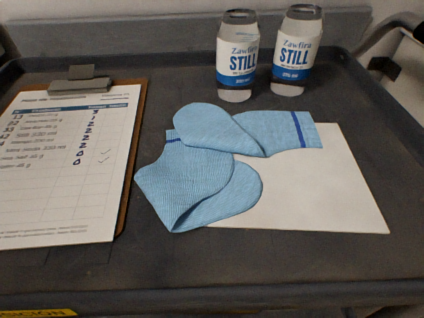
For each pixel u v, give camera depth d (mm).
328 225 253
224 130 339
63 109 401
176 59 492
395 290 191
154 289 195
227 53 351
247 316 501
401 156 319
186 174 294
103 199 279
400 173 301
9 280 228
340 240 245
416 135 318
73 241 246
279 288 192
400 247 239
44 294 194
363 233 250
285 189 285
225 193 280
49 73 497
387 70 590
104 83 434
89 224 258
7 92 452
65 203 277
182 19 502
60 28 507
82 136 354
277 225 255
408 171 302
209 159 312
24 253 244
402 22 402
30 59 485
